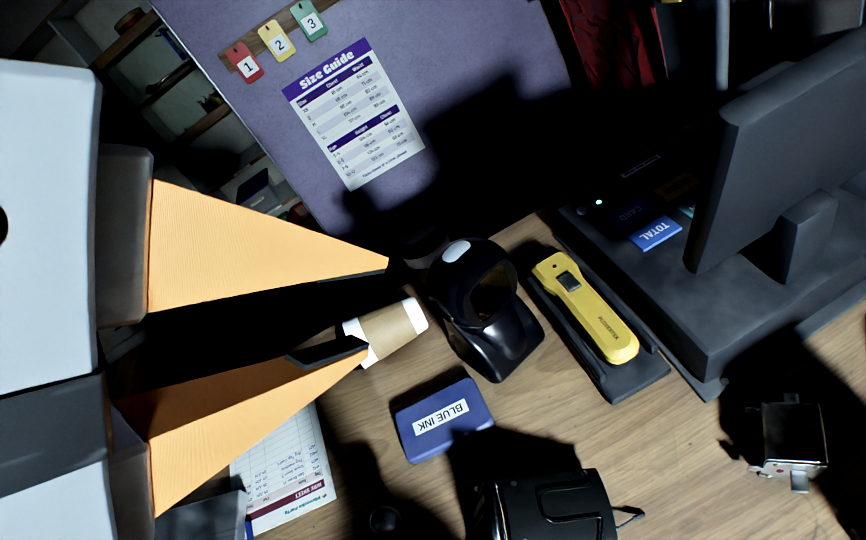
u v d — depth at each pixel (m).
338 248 0.118
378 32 1.156
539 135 1.405
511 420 0.406
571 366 0.403
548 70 1.255
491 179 1.503
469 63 1.233
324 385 0.137
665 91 0.829
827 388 0.242
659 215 0.383
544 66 1.246
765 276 0.281
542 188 1.542
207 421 0.101
